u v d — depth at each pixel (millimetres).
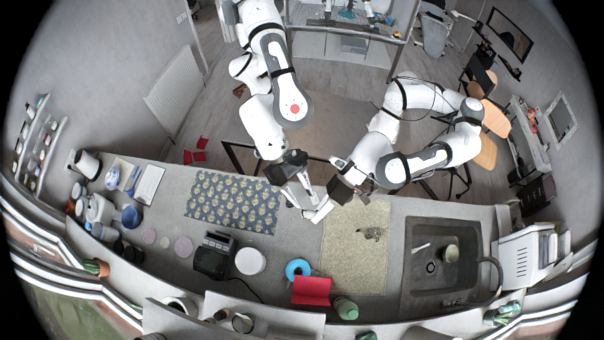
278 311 401
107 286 488
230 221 848
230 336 189
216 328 200
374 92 2462
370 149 612
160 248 775
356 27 1937
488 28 2144
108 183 822
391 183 526
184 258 766
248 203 885
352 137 1070
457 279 851
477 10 2249
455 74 2891
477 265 734
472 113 504
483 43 2269
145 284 543
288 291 729
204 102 2370
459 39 3378
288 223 852
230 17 487
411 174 517
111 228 709
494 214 846
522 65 1530
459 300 612
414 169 516
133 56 1169
